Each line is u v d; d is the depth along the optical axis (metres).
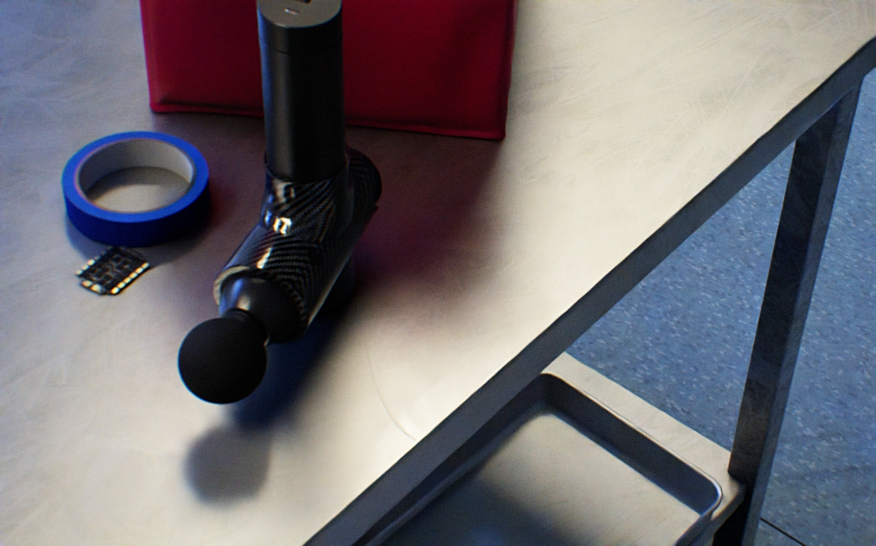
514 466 1.952
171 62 1.255
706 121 1.348
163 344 1.117
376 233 1.215
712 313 2.488
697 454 1.994
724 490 1.958
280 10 1.007
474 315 1.164
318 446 1.067
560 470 1.954
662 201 1.271
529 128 1.319
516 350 1.144
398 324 1.151
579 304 1.185
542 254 1.216
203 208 1.204
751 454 1.935
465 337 1.148
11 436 1.050
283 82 1.025
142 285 1.154
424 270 1.192
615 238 1.236
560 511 1.911
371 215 1.158
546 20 1.427
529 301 1.179
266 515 1.024
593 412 1.981
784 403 1.903
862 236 2.647
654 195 1.276
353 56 1.250
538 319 1.167
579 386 2.055
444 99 1.275
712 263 2.567
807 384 2.401
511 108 1.336
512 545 1.870
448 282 1.185
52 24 1.355
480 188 1.262
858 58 1.440
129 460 1.045
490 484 1.929
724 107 1.364
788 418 2.350
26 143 1.248
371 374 1.115
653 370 2.392
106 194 1.217
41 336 1.112
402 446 1.073
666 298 2.501
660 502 1.934
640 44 1.415
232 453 1.056
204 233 1.197
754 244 2.608
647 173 1.294
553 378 1.998
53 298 1.138
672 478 1.942
